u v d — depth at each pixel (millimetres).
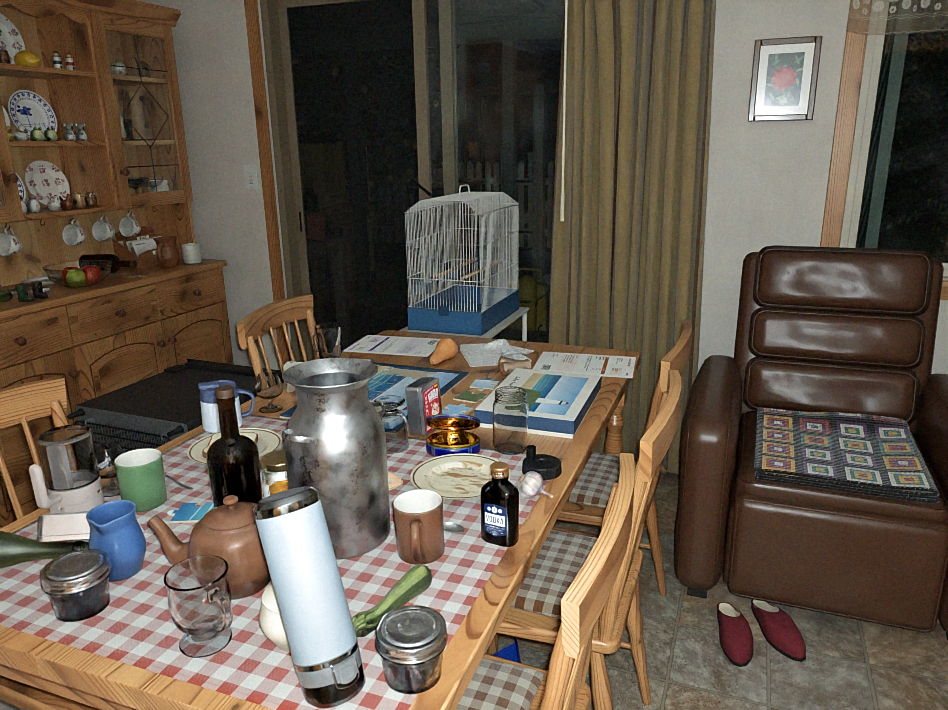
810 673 1962
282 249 3603
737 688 1912
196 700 884
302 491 871
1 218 2626
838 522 1998
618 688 1918
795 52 2551
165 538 1087
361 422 1137
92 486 1322
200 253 3445
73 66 2929
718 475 2112
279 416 1796
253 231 3610
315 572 855
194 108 3538
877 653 2034
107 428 2346
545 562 1627
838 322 2467
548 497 1368
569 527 2713
